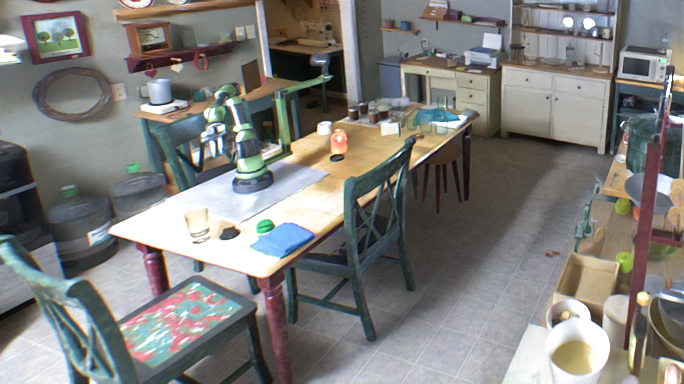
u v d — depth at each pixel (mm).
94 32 2684
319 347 2182
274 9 5390
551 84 4376
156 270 1968
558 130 4480
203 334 1719
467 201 3485
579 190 3752
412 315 2403
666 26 4382
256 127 3811
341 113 5003
